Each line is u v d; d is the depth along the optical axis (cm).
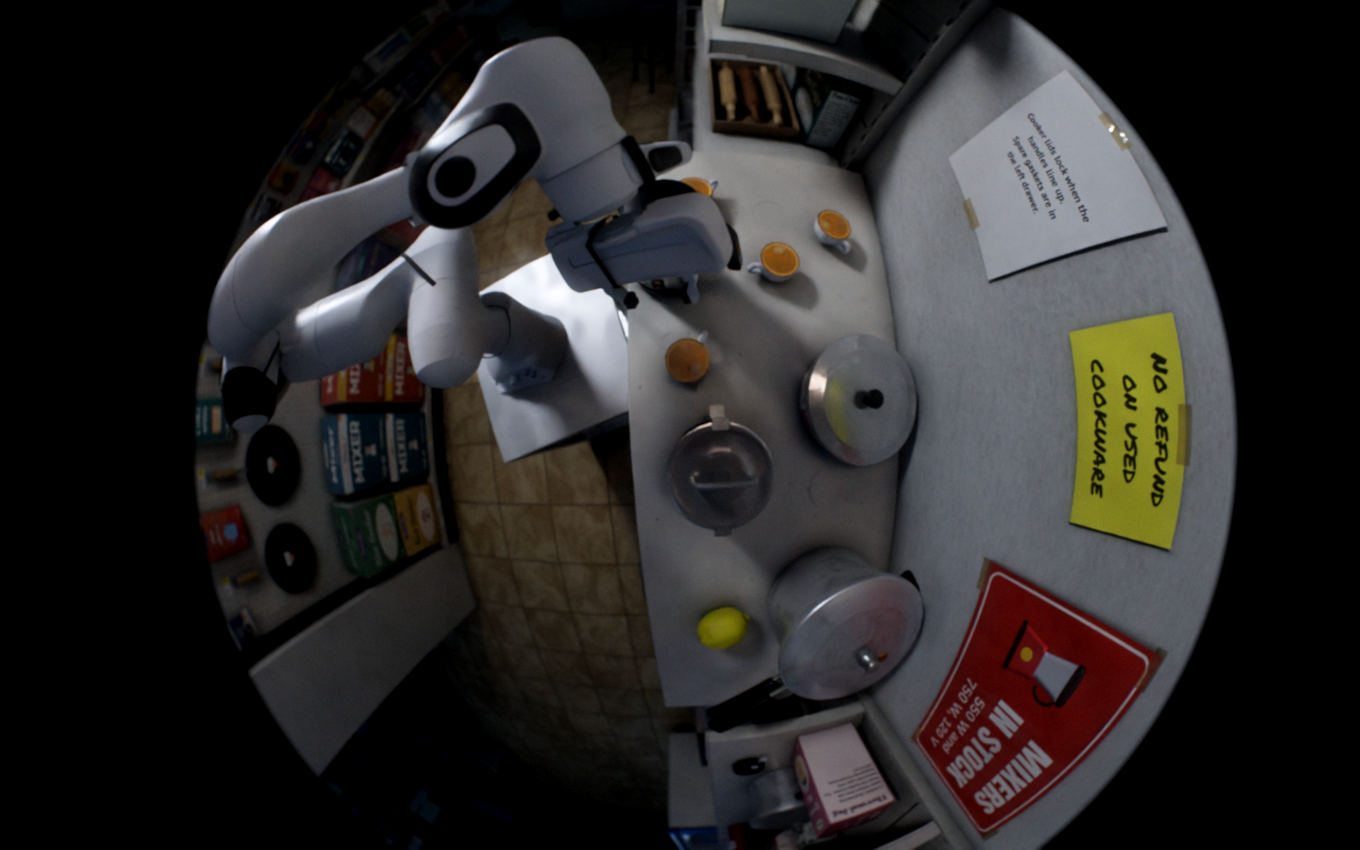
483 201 13.7
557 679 139.6
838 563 45.0
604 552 135.6
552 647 137.6
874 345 43.4
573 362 63.1
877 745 40.2
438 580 104.5
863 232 48.2
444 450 124.4
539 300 61.0
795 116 44.6
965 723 22.9
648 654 142.1
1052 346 19.2
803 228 47.3
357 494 73.0
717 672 53.0
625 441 132.5
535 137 12.2
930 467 43.5
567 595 135.9
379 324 21.8
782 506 50.9
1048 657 14.8
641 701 144.9
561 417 63.8
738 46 19.7
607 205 19.6
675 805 85.6
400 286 22.2
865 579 36.3
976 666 25.9
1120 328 9.5
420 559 97.2
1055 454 20.2
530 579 133.6
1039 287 19.0
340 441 55.9
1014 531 25.6
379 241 57.5
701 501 35.0
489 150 10.7
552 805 155.3
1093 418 14.6
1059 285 16.1
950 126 20.2
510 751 143.4
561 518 132.7
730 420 49.0
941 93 17.2
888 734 38.9
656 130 118.4
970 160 20.5
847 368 43.1
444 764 90.4
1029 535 23.1
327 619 33.2
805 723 47.8
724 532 35.0
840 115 37.4
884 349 43.6
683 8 37.9
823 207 47.1
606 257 27.3
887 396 44.1
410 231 73.9
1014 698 16.9
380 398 77.7
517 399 62.5
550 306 61.4
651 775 153.9
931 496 43.1
